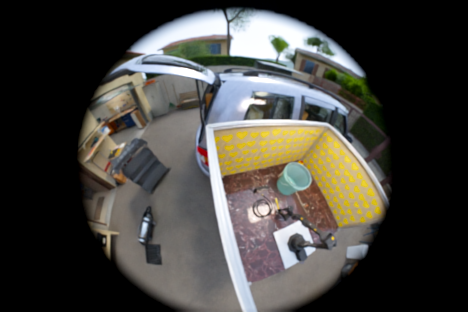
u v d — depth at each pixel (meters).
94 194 1.269
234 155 0.869
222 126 0.561
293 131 0.778
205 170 1.414
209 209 1.606
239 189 1.034
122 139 2.877
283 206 0.923
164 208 1.525
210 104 0.821
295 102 0.795
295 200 0.959
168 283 0.719
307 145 1.040
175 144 2.583
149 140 2.728
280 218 0.849
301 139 0.907
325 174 0.939
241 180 1.100
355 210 0.535
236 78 0.650
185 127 3.130
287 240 0.702
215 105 0.745
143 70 0.310
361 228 1.094
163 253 1.037
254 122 0.595
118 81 1.277
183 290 0.697
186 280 0.825
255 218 0.855
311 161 1.141
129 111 2.823
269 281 0.873
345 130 1.334
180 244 1.190
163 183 1.836
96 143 0.927
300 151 1.119
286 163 1.275
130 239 1.009
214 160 0.403
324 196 0.965
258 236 0.752
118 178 1.521
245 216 0.866
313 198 0.964
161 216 1.425
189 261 1.040
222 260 1.107
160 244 1.121
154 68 0.349
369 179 0.418
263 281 0.882
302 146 1.030
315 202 0.932
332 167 0.832
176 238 1.240
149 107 3.422
